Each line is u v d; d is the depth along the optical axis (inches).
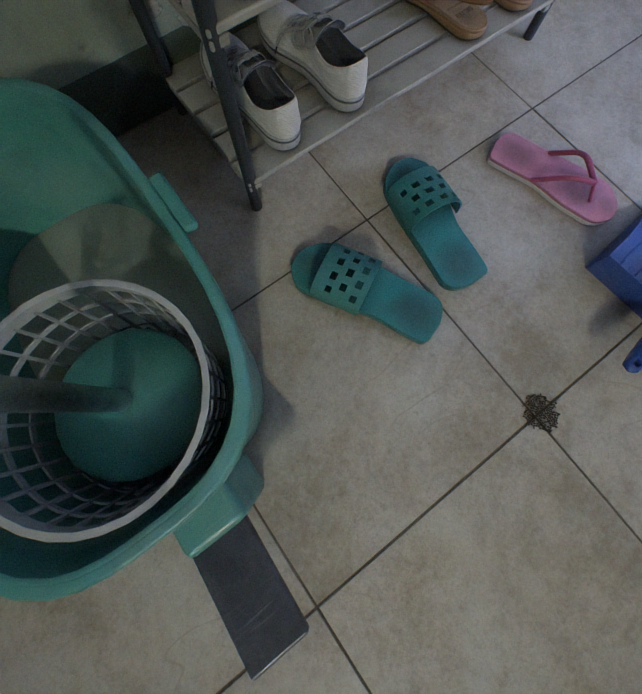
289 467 19.08
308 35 19.81
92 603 17.38
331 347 20.81
